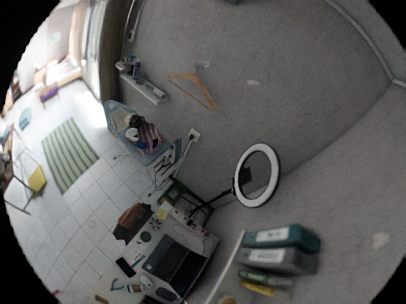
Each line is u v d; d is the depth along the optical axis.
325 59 0.348
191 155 1.235
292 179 0.738
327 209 0.362
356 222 0.200
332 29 0.220
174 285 0.486
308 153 0.678
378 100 0.244
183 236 0.793
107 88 0.991
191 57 0.665
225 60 0.601
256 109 0.699
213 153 1.077
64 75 1.128
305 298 0.144
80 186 1.018
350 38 0.184
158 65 0.794
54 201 0.655
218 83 0.707
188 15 0.474
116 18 0.423
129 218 0.668
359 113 0.371
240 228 0.850
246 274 0.312
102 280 0.309
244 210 1.013
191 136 0.994
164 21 0.537
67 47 1.082
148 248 0.633
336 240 0.232
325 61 0.354
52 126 0.972
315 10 0.198
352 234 0.188
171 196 1.602
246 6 0.346
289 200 0.631
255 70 0.568
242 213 1.002
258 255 0.306
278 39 0.410
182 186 1.650
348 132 0.450
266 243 0.334
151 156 0.960
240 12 0.383
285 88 0.550
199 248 0.787
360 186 0.260
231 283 0.308
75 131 1.264
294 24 0.317
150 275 0.517
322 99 0.473
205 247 0.809
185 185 1.693
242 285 0.297
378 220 0.117
